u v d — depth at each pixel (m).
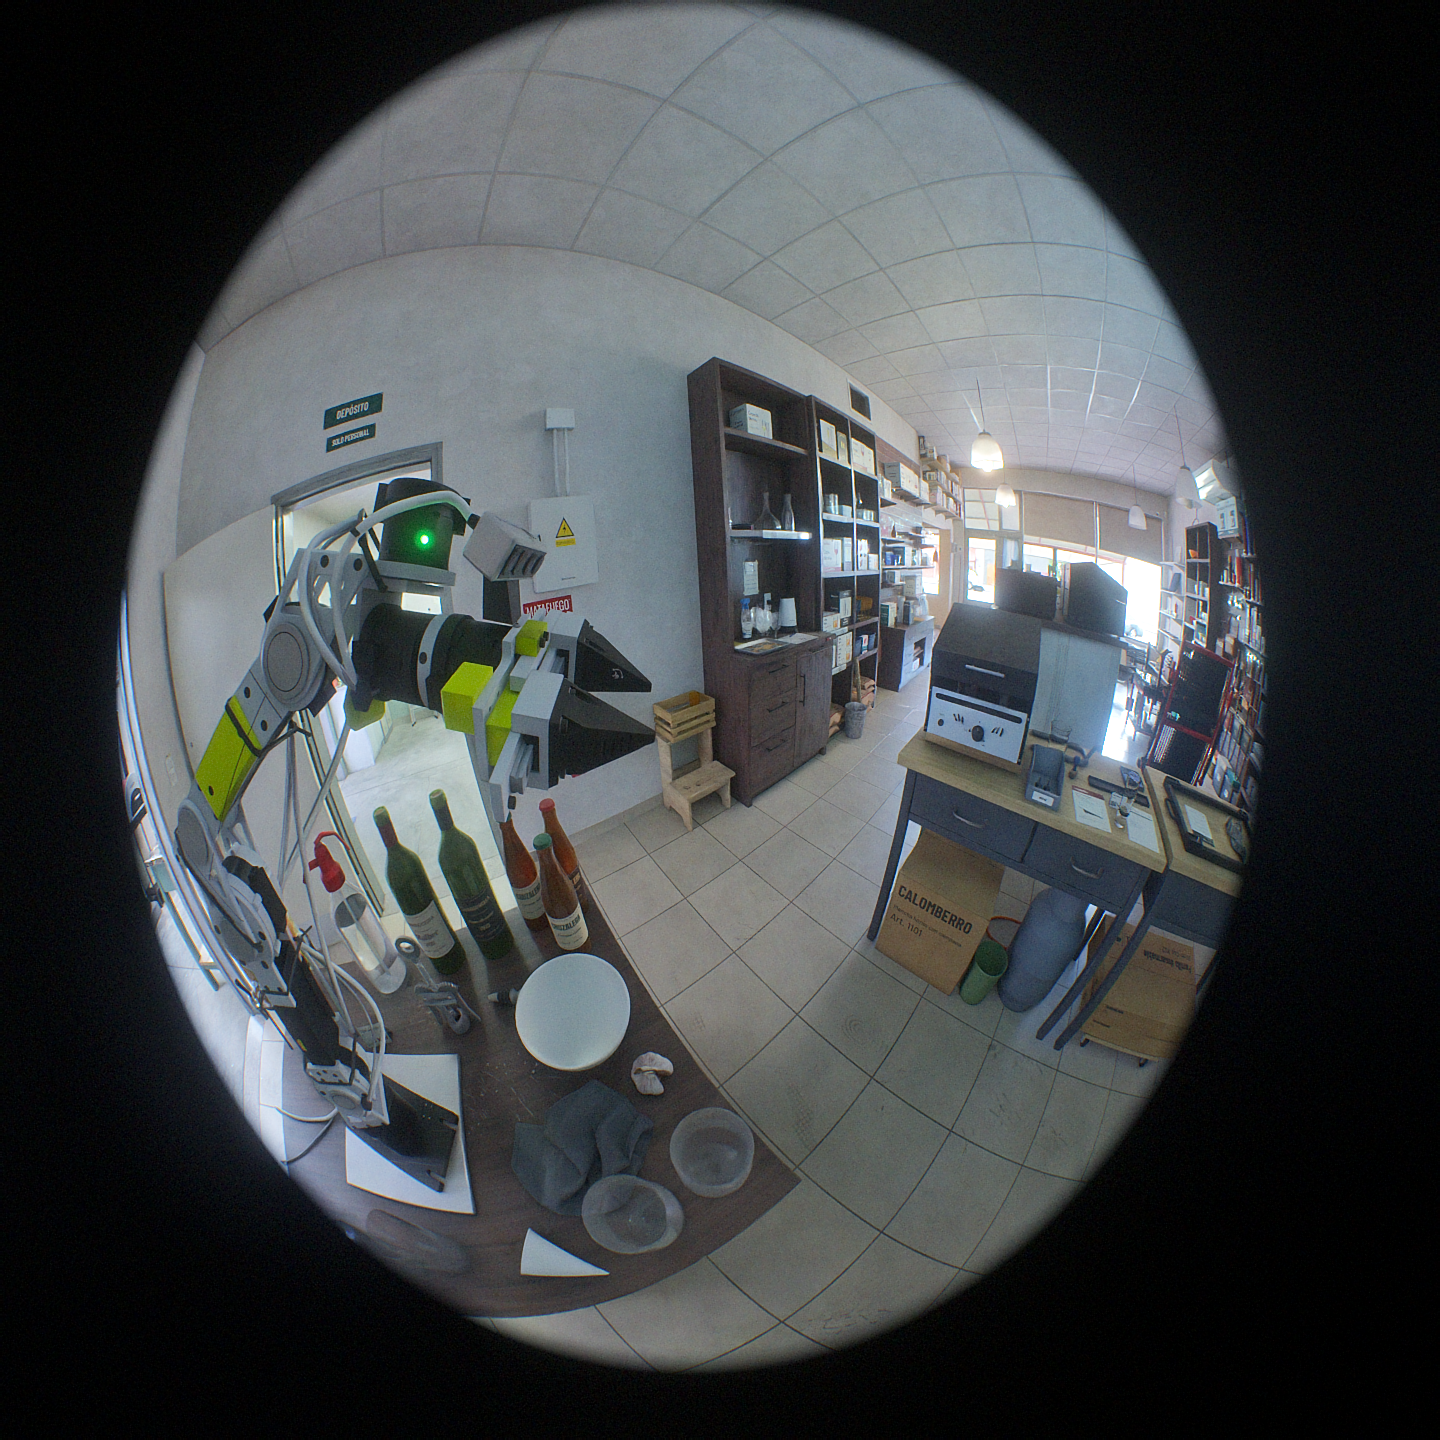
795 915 1.534
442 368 1.137
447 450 1.283
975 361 2.006
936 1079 0.656
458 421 1.277
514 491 1.544
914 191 0.624
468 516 0.179
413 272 0.806
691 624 2.364
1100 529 3.188
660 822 2.292
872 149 0.472
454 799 2.525
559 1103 0.282
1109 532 3.007
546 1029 0.383
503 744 0.164
